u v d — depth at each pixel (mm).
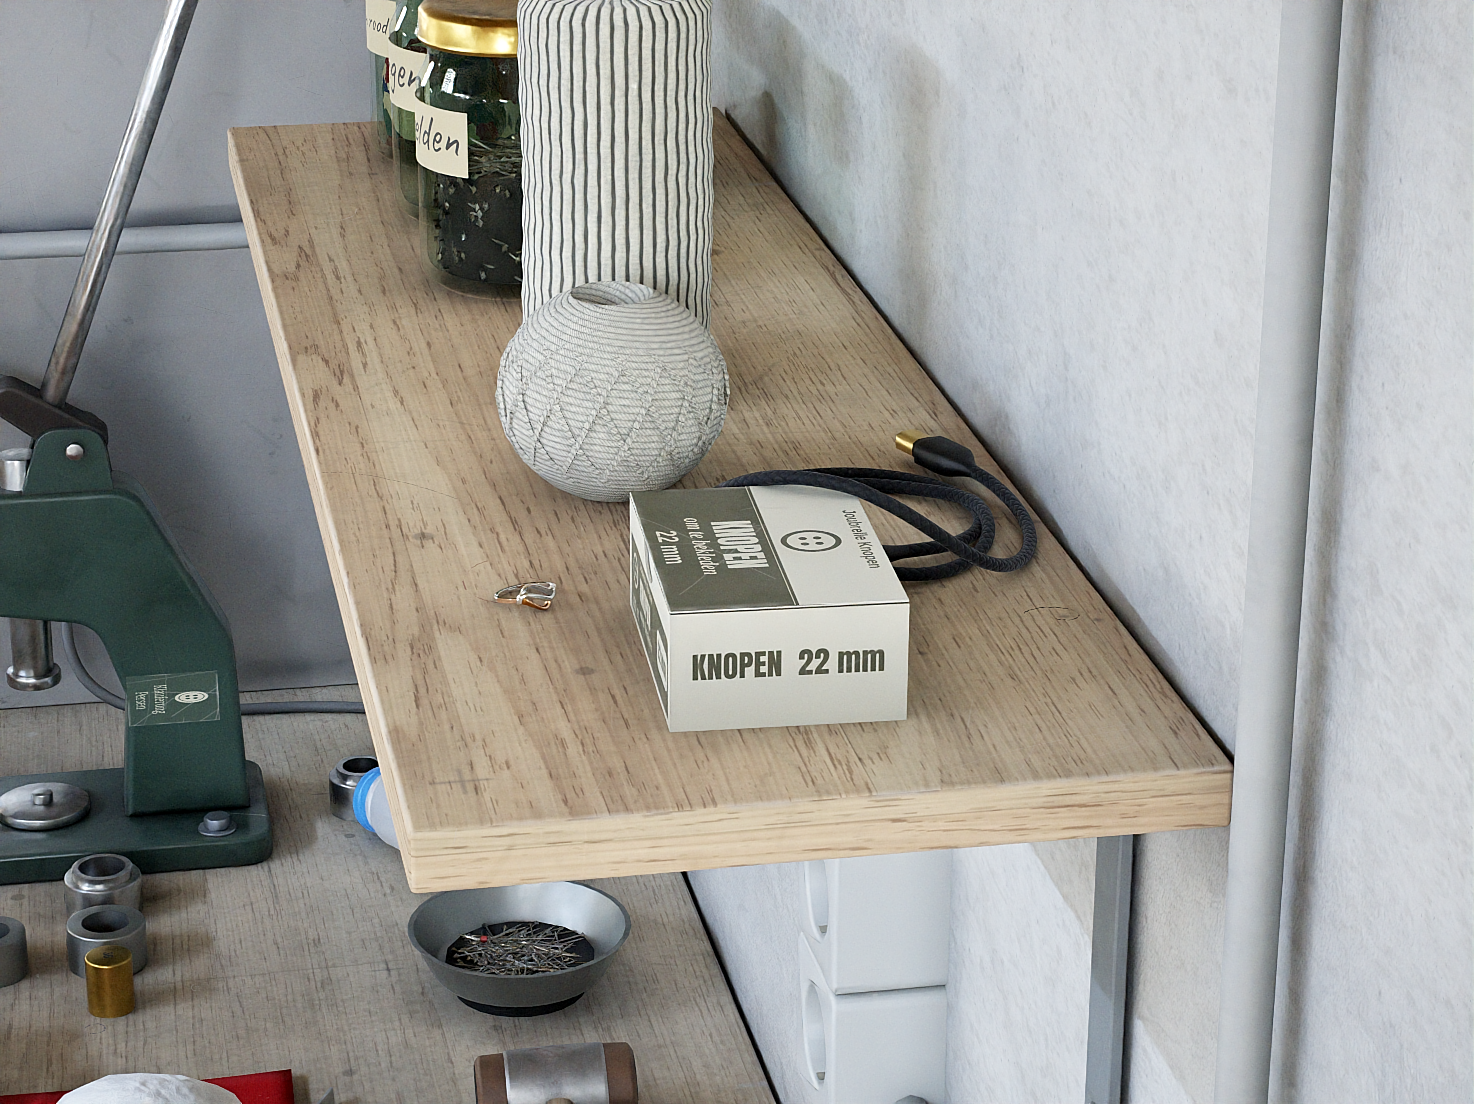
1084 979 1199
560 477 1199
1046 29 1170
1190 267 1038
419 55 1492
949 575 1148
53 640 2174
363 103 2093
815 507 1101
